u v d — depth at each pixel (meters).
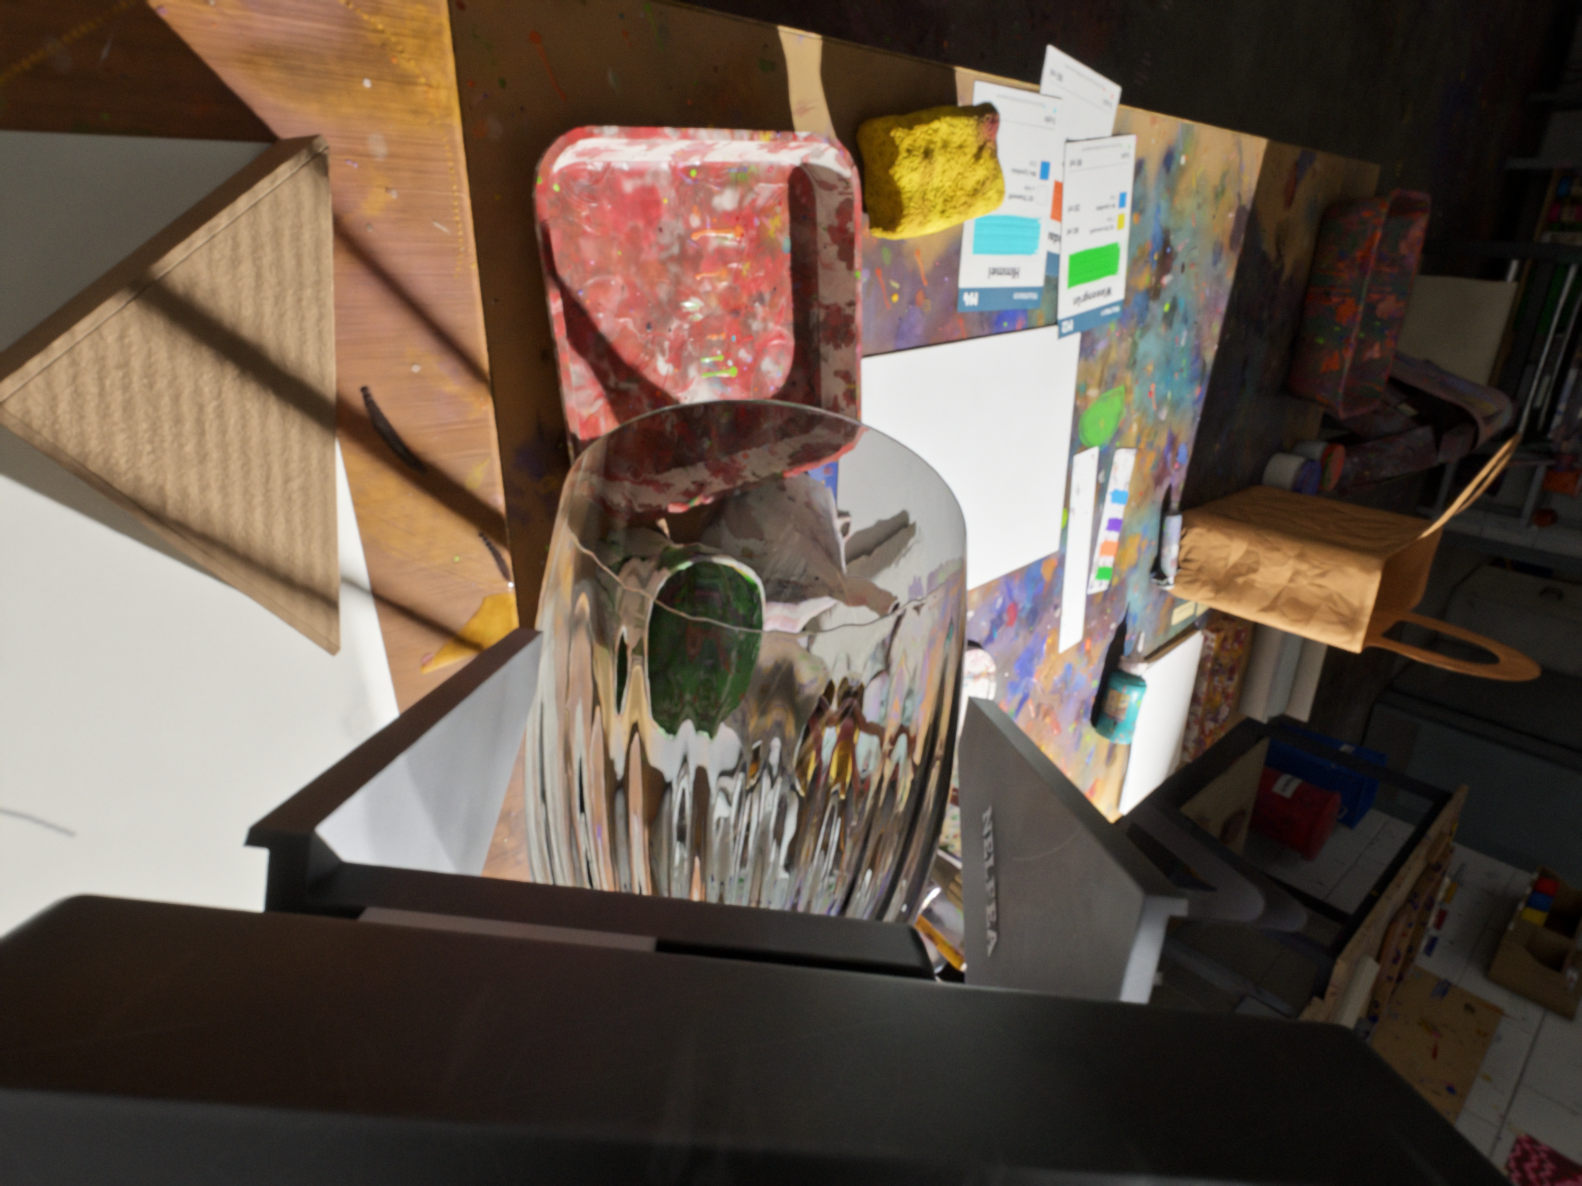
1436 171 3.523
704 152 0.471
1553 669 6.053
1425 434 1.751
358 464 0.299
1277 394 1.146
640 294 0.481
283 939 0.059
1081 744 1.045
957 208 0.581
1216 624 1.226
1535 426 2.590
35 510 0.245
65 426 0.217
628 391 0.493
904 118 0.539
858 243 0.541
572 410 0.443
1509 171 4.242
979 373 0.705
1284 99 2.475
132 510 0.231
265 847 0.069
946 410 0.690
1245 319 1.015
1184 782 3.574
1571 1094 2.850
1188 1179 0.052
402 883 0.075
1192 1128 0.057
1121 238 0.790
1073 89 0.685
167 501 0.235
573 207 0.442
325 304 0.247
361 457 0.299
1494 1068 2.930
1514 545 4.948
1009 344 0.721
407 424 0.306
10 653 0.250
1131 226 0.797
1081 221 0.740
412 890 0.074
